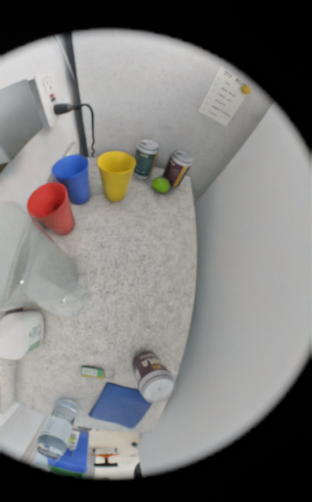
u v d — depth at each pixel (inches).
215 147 10.80
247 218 8.45
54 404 8.23
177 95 6.81
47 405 8.12
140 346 10.33
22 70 2.71
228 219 11.30
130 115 10.58
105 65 5.05
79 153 17.71
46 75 3.60
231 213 10.80
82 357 10.07
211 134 9.48
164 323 10.86
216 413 4.17
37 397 8.38
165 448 4.74
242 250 8.90
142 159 12.25
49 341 10.44
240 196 9.29
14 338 6.42
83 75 6.17
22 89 2.64
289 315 3.15
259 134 4.81
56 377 9.34
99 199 14.44
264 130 4.04
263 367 3.34
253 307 6.38
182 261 12.43
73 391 8.91
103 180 11.33
